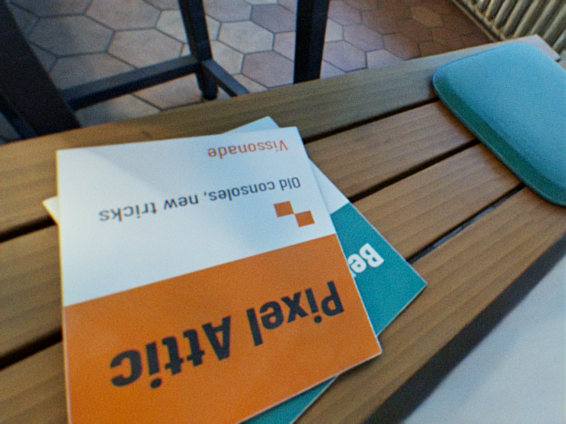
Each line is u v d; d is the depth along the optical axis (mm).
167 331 267
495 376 257
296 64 613
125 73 738
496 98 566
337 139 442
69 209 286
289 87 459
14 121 608
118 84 718
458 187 473
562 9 1264
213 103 403
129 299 269
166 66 784
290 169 383
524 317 360
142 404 240
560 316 274
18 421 219
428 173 467
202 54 817
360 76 522
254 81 1030
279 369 280
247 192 350
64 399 234
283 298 310
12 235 278
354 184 415
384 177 437
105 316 258
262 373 274
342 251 354
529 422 161
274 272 319
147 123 361
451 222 437
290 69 1106
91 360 242
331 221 368
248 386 267
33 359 239
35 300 256
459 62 595
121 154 325
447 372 389
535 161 518
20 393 227
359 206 401
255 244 326
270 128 408
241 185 352
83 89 685
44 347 257
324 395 290
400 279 366
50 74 814
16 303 251
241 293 299
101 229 287
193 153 352
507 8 1429
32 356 240
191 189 331
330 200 386
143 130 356
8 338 239
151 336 261
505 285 415
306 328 303
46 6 907
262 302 302
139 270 281
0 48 275
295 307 309
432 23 1586
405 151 473
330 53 1218
